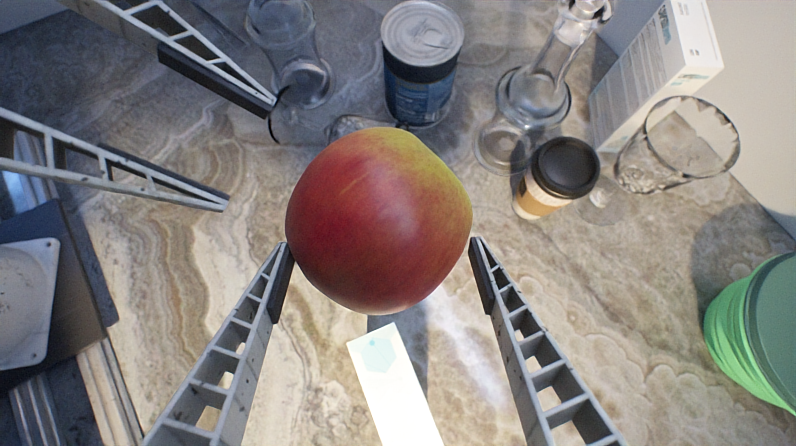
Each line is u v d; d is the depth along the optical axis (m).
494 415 0.356
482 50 0.494
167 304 0.380
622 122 0.395
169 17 0.095
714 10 0.376
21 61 0.469
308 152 0.439
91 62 0.472
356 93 0.468
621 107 0.398
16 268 0.328
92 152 0.084
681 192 0.436
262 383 0.359
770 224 0.426
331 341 0.373
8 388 0.329
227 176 0.427
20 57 0.471
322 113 0.457
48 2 0.481
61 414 0.346
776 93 0.366
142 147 0.436
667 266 0.407
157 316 0.376
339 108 0.460
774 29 0.343
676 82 0.327
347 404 0.355
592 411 0.086
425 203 0.105
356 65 0.481
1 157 0.075
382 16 0.508
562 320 0.386
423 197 0.105
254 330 0.101
